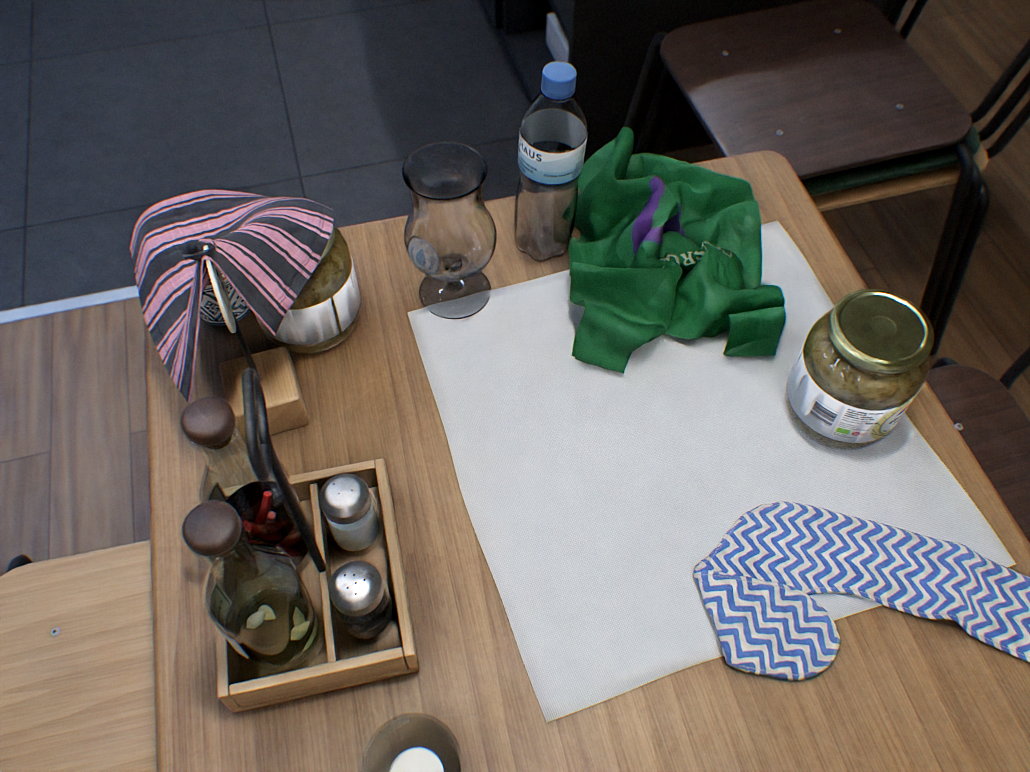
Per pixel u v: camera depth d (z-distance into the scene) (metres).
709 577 0.687
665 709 0.651
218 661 0.628
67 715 0.941
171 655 0.672
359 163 2.063
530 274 0.886
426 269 0.789
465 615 0.690
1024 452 1.122
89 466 1.613
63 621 0.997
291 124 2.138
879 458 0.768
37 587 1.019
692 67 1.428
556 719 0.646
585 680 0.661
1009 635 0.677
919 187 1.391
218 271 0.664
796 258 0.897
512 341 0.838
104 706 0.946
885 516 0.737
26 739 0.927
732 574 0.703
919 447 0.774
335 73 2.247
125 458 1.623
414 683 0.661
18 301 1.828
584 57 1.674
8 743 0.925
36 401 1.692
